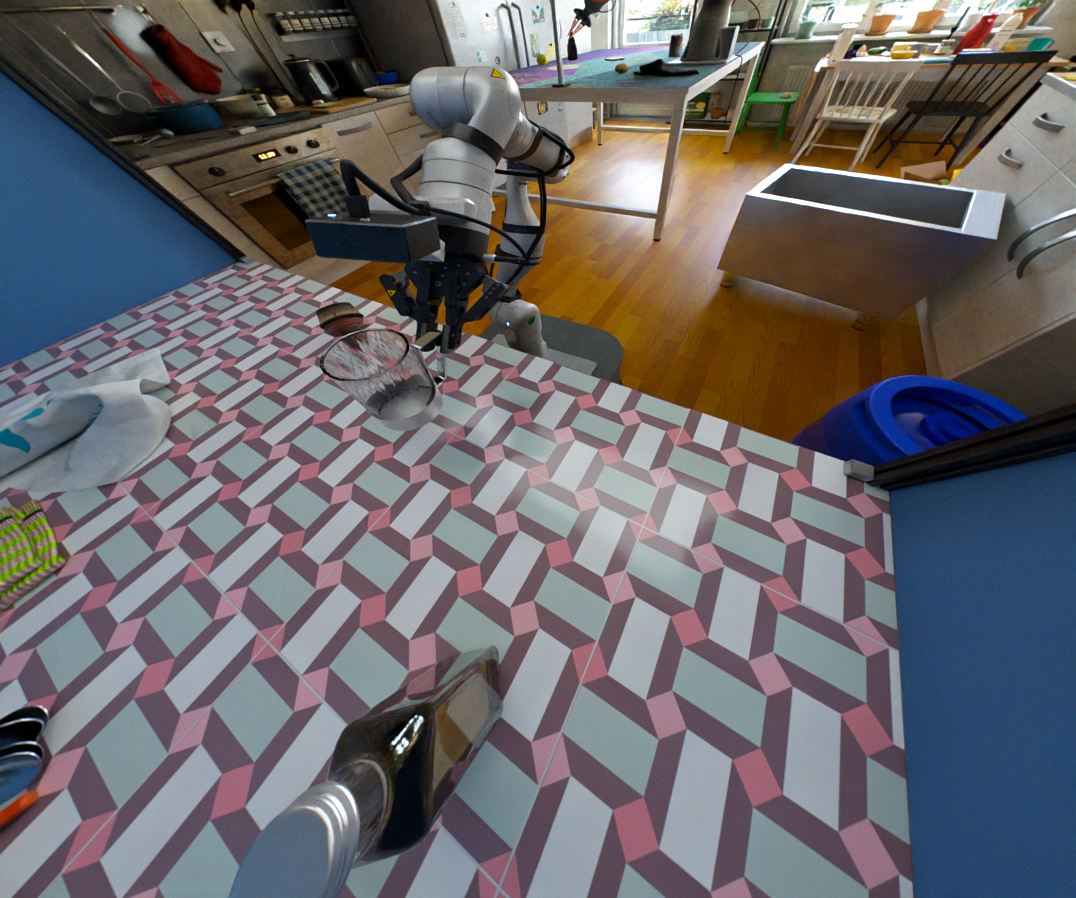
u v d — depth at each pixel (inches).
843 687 10.16
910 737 9.24
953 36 103.82
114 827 9.21
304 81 65.76
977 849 7.11
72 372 22.63
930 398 30.37
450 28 71.90
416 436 17.34
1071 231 33.04
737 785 9.02
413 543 13.77
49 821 9.35
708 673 10.56
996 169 48.64
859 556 12.45
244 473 16.50
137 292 27.58
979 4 94.34
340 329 22.47
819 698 10.03
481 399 18.75
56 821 9.35
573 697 10.38
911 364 49.36
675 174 109.85
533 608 12.00
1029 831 6.54
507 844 8.61
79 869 8.77
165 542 14.44
